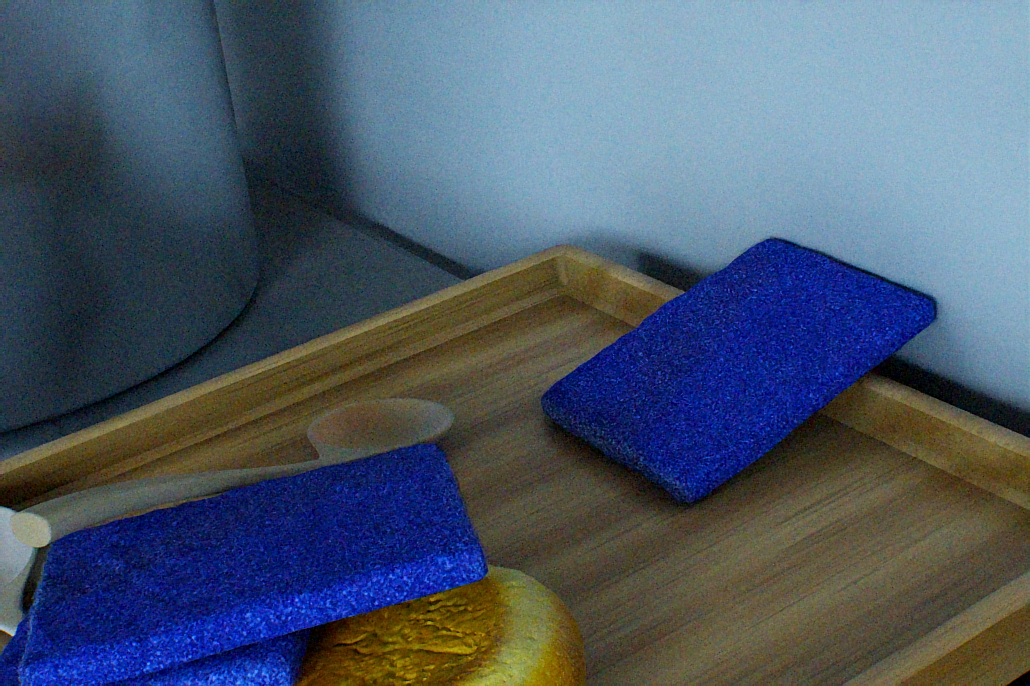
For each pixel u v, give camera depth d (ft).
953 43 1.448
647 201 1.923
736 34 1.690
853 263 1.656
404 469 1.301
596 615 1.334
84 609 1.171
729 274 1.698
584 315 1.844
